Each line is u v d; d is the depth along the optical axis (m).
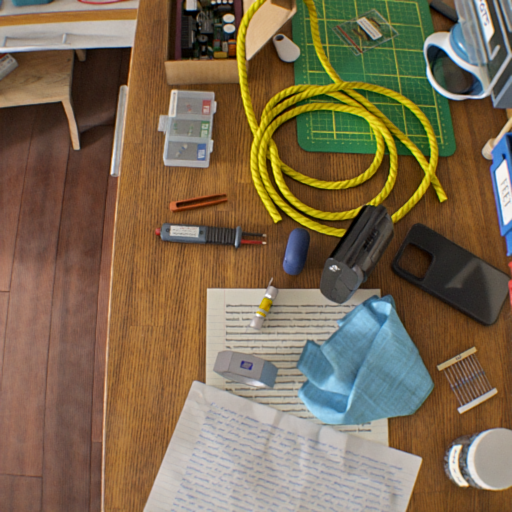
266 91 0.848
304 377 0.717
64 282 1.674
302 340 0.732
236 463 0.679
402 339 0.714
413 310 0.750
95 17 1.103
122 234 0.768
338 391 0.697
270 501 0.666
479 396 0.716
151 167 0.801
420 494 0.674
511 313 0.753
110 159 1.806
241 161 0.809
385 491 0.673
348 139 0.824
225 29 0.828
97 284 1.676
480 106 0.858
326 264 0.662
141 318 0.733
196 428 0.691
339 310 0.746
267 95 0.846
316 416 0.692
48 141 1.821
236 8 0.885
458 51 0.772
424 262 0.772
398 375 0.707
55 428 1.538
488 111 0.856
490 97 0.865
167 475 0.672
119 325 0.729
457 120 0.847
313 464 0.682
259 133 0.802
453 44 0.774
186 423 0.693
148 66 0.856
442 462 0.688
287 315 0.741
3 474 1.488
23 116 1.849
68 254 1.702
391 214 0.792
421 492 0.675
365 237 0.641
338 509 0.665
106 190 1.773
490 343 0.739
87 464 1.511
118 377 0.708
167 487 0.667
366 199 0.798
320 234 0.779
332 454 0.687
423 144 0.827
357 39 0.884
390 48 0.882
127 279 0.749
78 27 1.147
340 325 0.736
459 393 0.717
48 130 1.834
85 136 1.831
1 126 1.835
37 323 1.631
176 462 0.677
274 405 0.704
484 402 0.713
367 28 0.885
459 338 0.740
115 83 1.899
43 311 1.643
